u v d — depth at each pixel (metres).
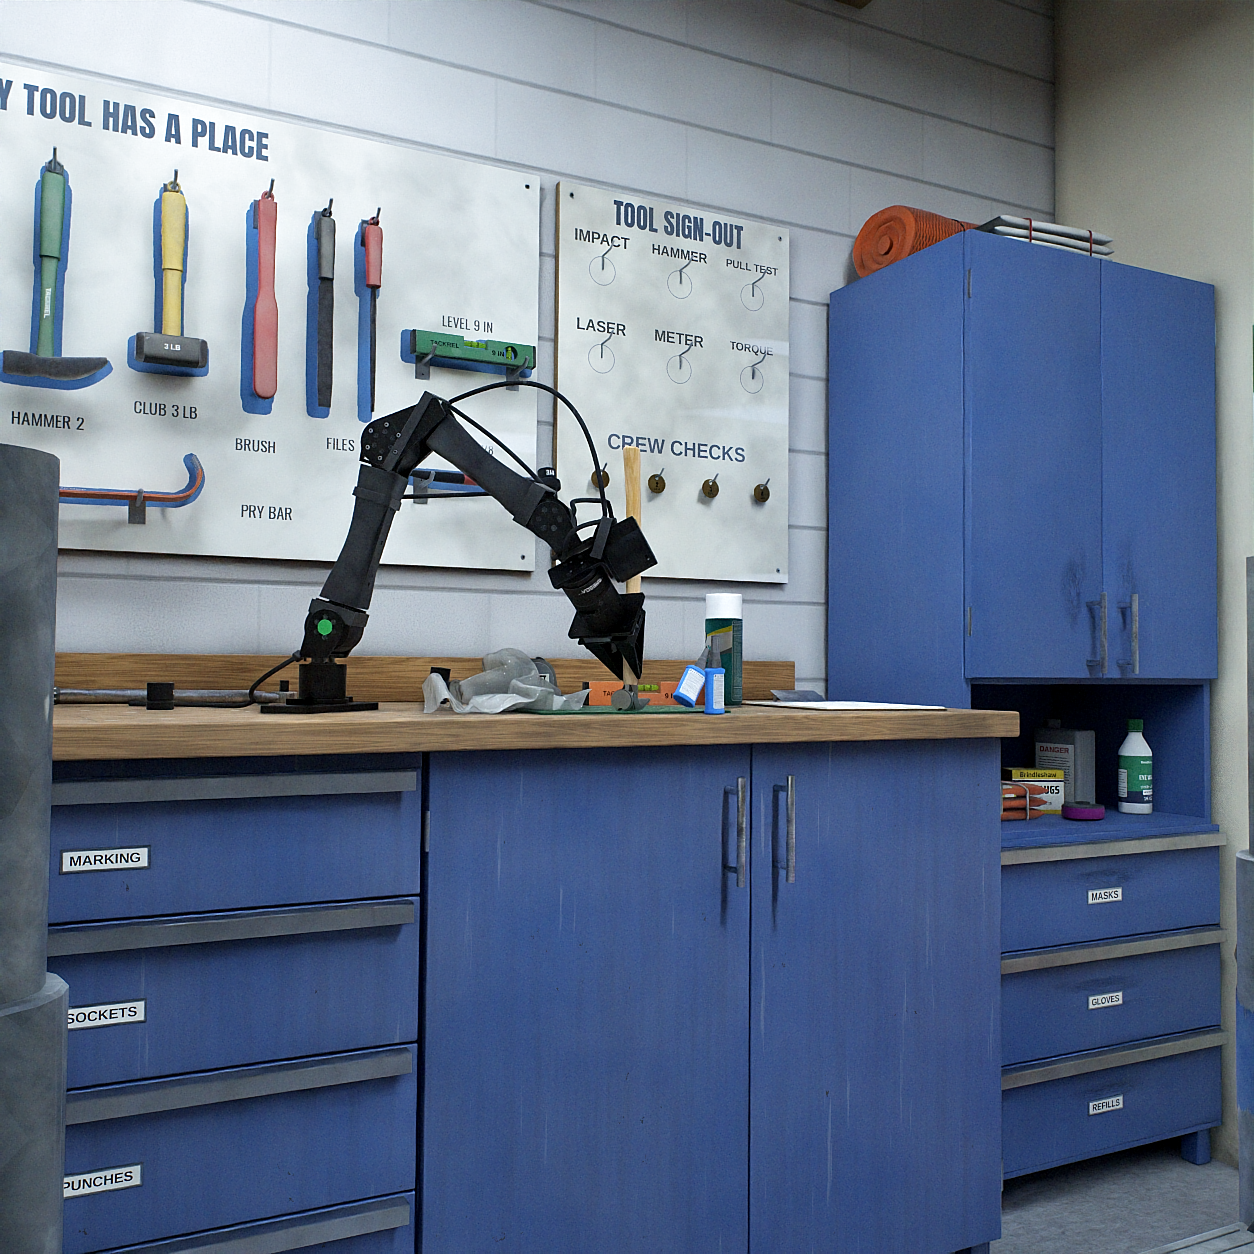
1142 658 2.263
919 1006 1.794
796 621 2.435
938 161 2.644
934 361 2.169
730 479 2.348
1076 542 2.191
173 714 1.479
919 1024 1.793
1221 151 2.408
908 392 2.233
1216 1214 2.121
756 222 2.393
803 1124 1.692
